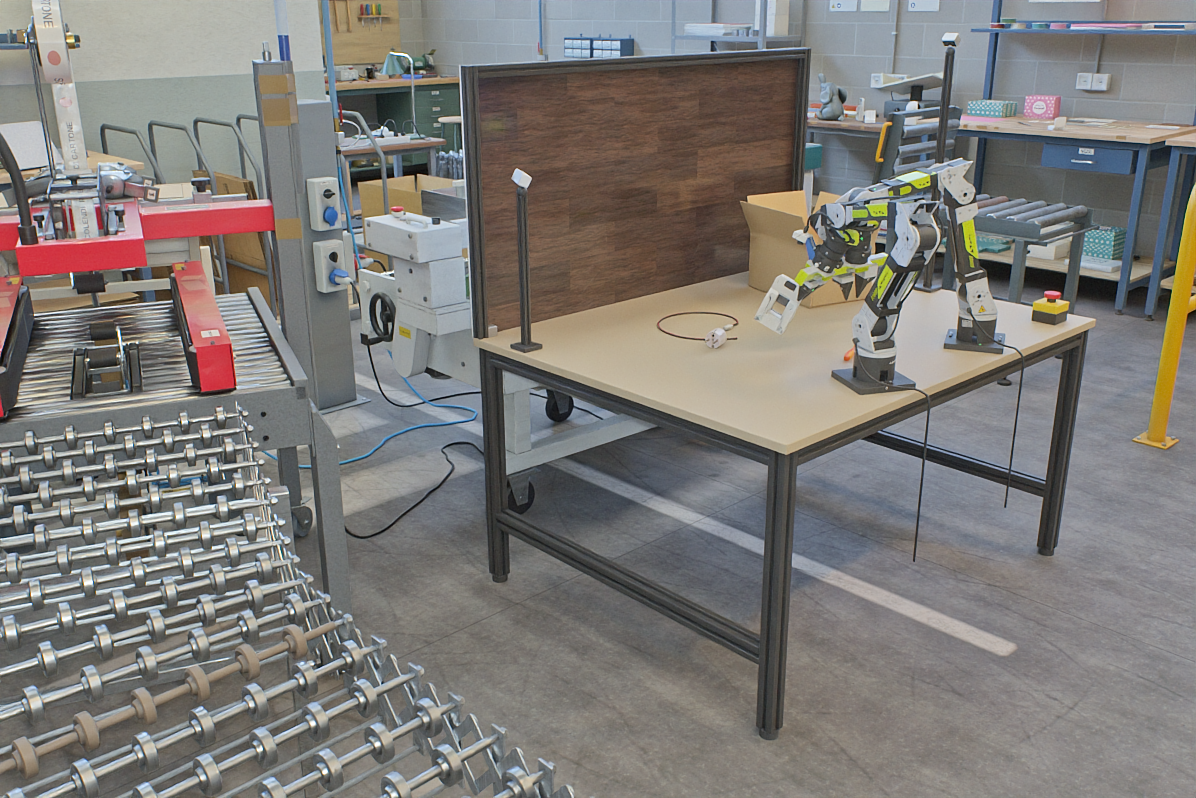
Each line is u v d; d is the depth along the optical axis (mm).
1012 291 4634
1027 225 4565
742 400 2476
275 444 2437
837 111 6801
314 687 1452
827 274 2640
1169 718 2562
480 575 3213
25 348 2586
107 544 1765
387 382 4851
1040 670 2745
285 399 2414
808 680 2708
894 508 3619
